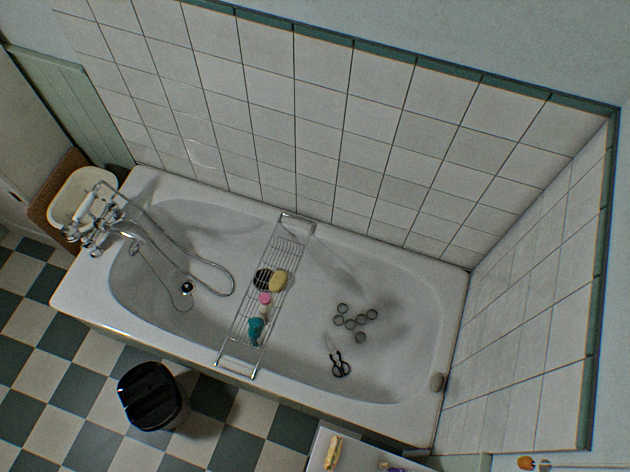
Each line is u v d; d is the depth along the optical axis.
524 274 1.239
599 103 1.013
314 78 1.239
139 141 1.884
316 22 1.093
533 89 1.031
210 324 2.156
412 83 1.139
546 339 0.974
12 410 2.125
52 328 2.291
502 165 1.280
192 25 1.226
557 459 0.800
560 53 0.951
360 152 1.446
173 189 1.996
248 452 2.066
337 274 2.151
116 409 2.134
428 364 1.726
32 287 2.381
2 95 1.644
